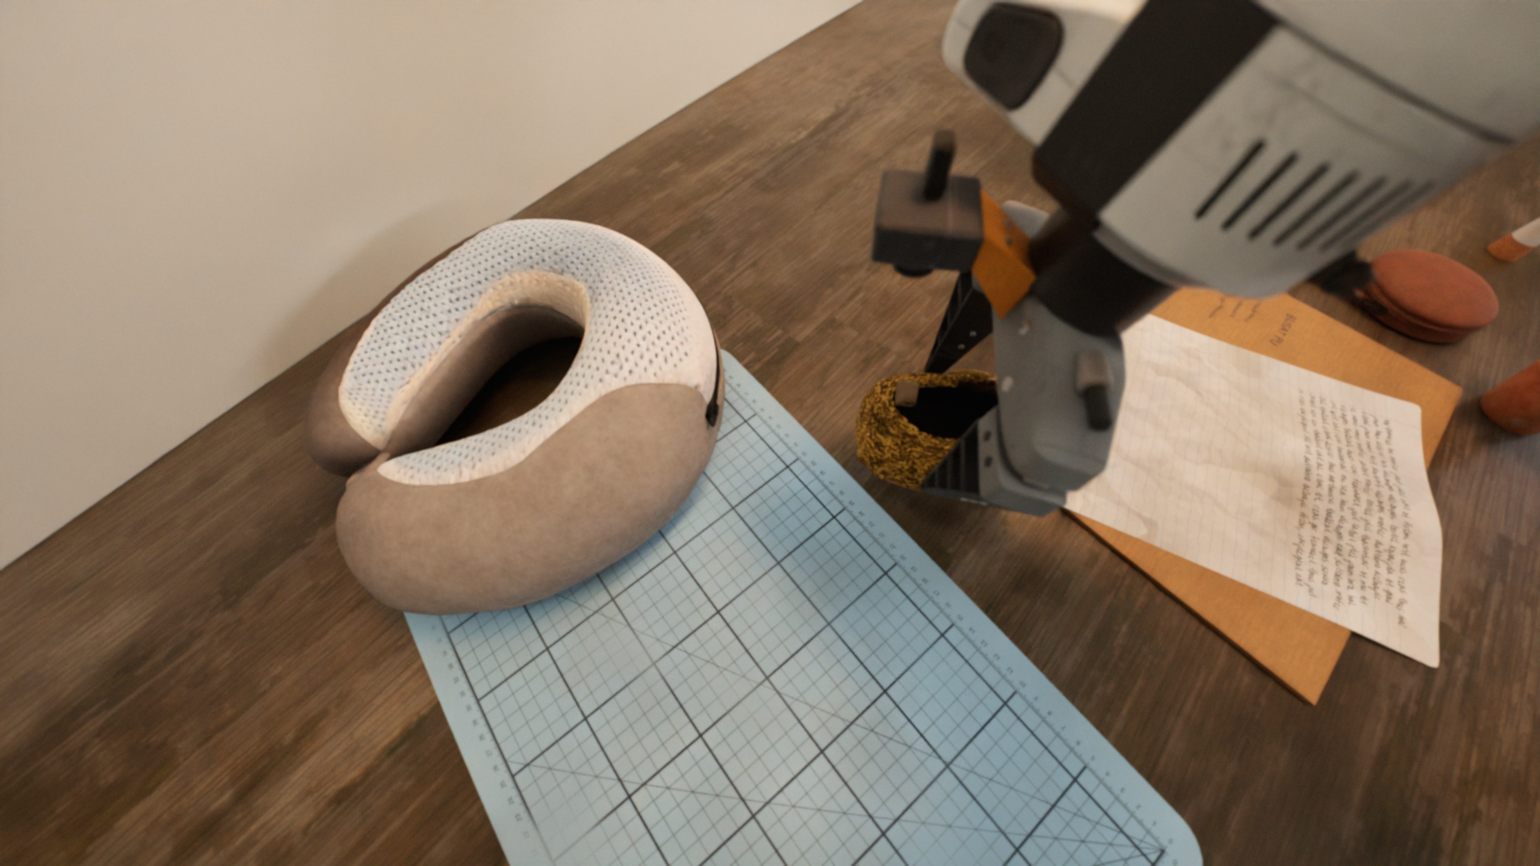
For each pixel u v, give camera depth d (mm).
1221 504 313
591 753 267
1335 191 96
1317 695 259
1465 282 358
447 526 245
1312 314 384
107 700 291
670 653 290
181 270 326
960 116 543
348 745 275
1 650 309
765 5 576
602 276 295
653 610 302
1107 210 123
